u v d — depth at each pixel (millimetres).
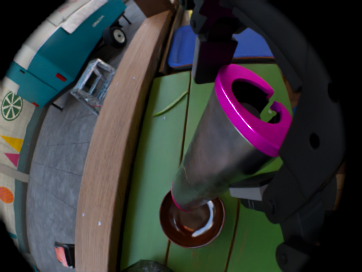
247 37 402
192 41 509
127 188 395
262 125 60
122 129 385
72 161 2240
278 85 284
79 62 2025
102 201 343
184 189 165
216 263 236
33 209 2811
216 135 82
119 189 341
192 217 283
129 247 327
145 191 357
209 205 275
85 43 2053
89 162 409
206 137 94
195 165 120
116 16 2641
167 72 505
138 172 383
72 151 2330
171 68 497
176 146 358
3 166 2544
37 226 2503
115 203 328
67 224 1886
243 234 236
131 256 316
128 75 462
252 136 59
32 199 2974
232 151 75
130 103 405
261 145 58
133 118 386
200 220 274
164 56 496
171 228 275
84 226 348
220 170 92
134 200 363
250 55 353
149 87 479
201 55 71
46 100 2462
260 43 371
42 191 2647
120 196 343
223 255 237
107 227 313
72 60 1887
